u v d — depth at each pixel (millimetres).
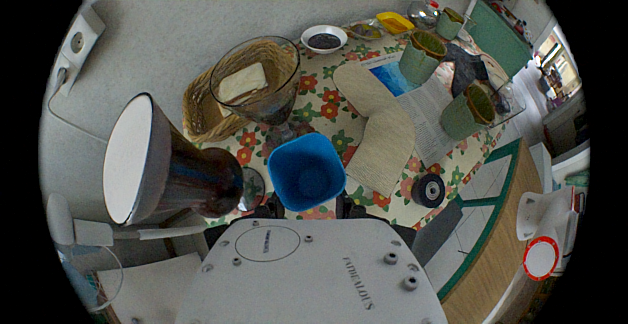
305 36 306
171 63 222
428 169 237
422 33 216
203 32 215
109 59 102
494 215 243
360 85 283
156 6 109
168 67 224
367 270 51
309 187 240
